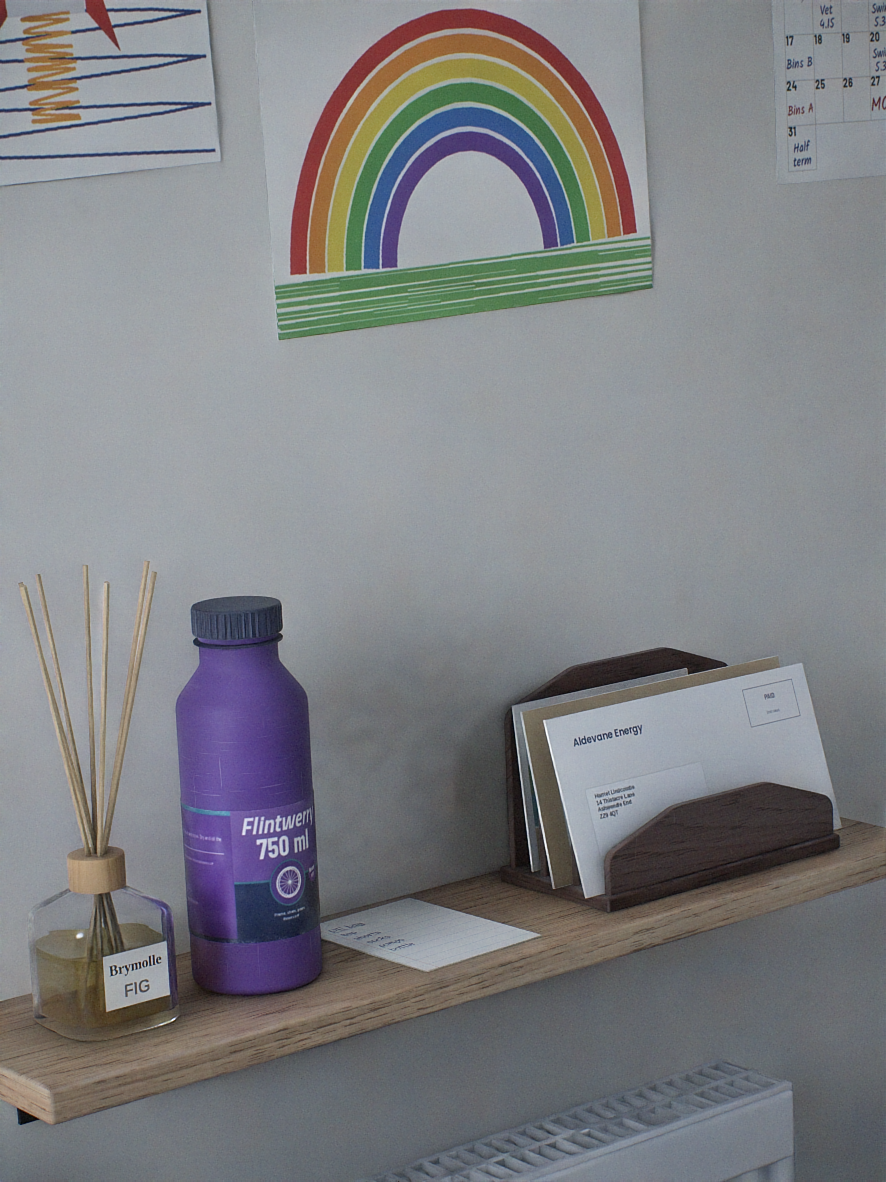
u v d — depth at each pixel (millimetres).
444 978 1575
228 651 1531
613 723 1715
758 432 1889
